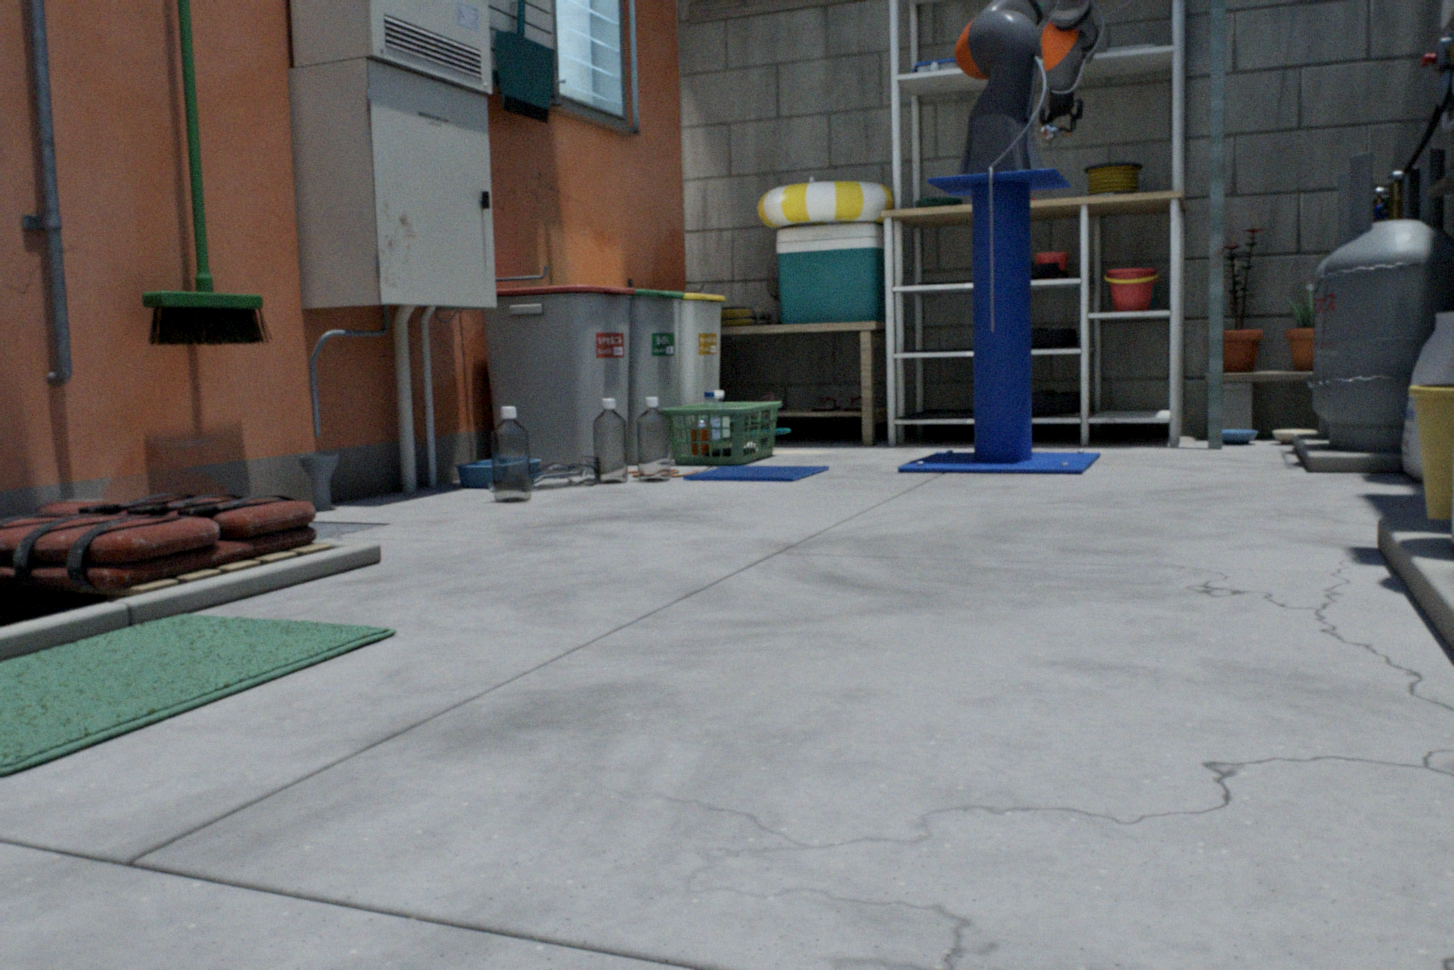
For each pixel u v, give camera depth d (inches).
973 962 25.70
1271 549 74.74
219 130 100.79
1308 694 44.17
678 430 145.66
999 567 71.55
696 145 185.49
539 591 68.37
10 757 39.79
